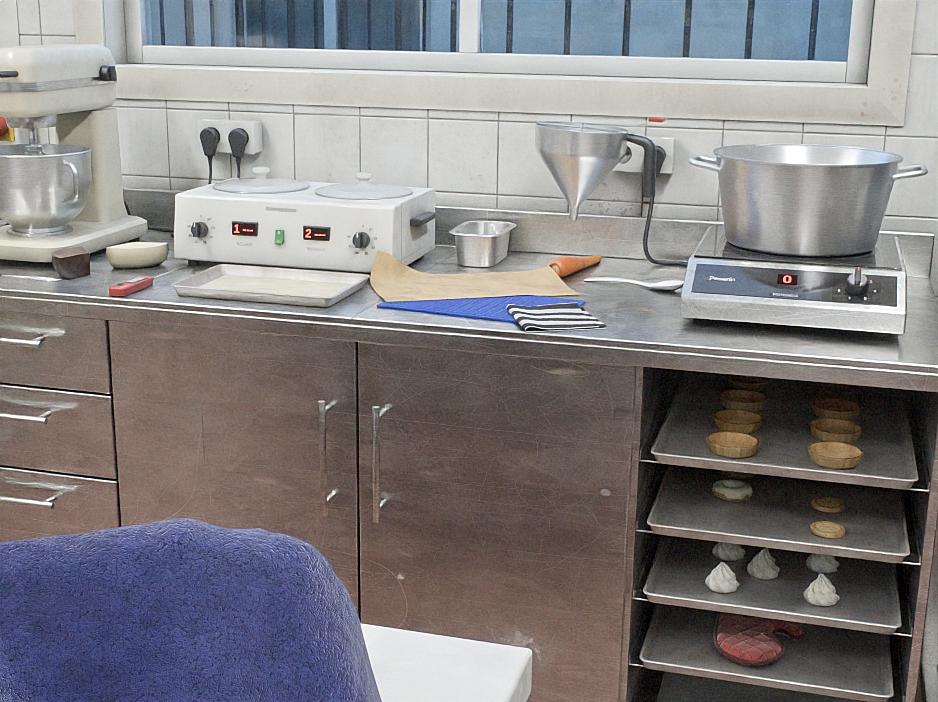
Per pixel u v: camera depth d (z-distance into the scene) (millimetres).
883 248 2161
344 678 657
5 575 632
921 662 2548
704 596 2091
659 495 2146
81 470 2297
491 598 2133
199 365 2174
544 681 2145
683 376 2410
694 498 2185
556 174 2362
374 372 2087
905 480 1894
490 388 2037
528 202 2614
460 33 2649
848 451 2037
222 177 2789
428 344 2026
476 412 2054
